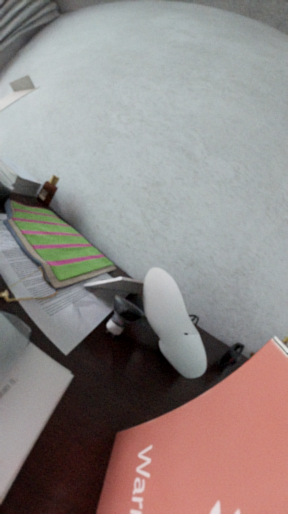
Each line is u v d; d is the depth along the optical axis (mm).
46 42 402
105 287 241
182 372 159
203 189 376
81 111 408
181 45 314
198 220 385
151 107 371
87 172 422
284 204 339
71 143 424
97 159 413
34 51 423
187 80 339
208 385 186
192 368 141
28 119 453
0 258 142
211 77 323
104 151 408
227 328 396
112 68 370
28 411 52
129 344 187
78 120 413
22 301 127
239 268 378
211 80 325
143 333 228
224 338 399
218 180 367
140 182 400
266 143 328
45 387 76
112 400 101
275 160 329
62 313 158
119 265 429
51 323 135
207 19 258
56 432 52
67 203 442
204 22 266
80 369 113
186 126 363
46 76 421
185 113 358
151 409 111
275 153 326
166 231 401
